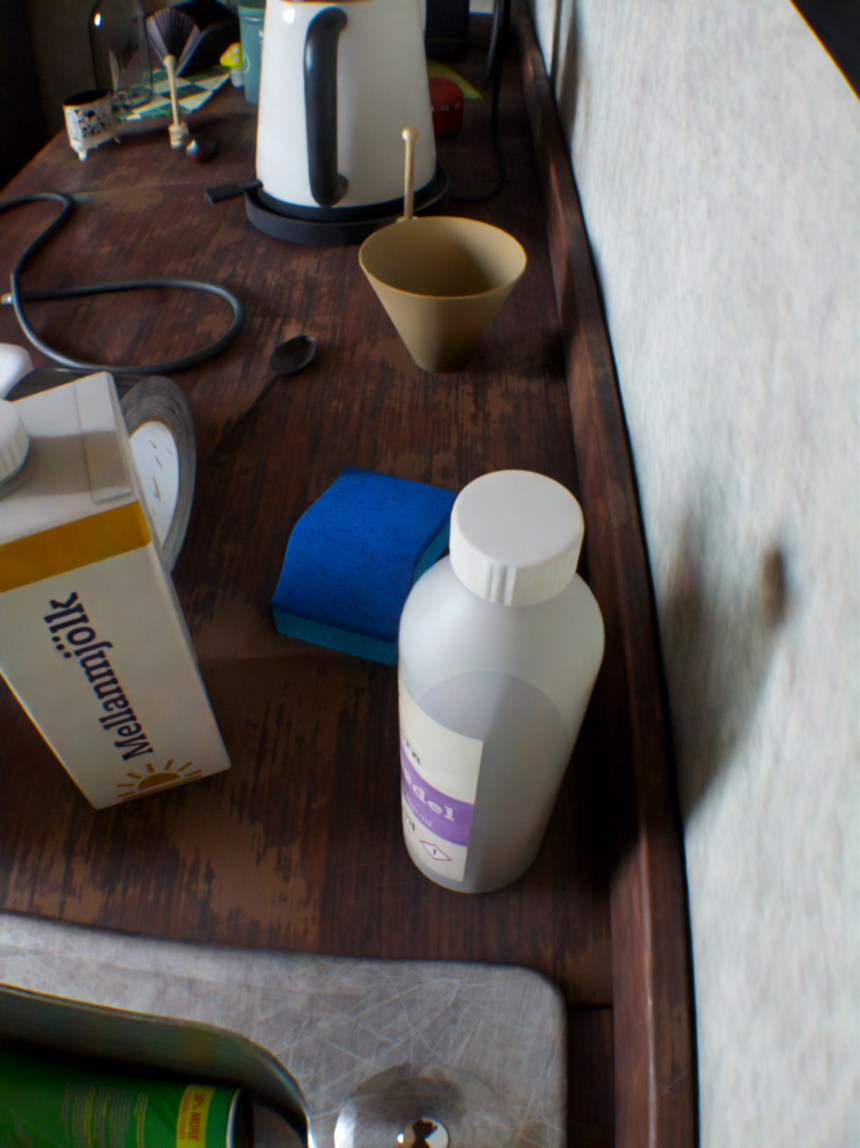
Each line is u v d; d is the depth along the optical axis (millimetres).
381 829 374
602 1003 325
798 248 217
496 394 560
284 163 641
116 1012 312
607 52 490
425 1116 270
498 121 870
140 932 335
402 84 602
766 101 228
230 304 623
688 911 295
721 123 275
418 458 520
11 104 2648
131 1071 432
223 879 356
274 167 650
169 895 349
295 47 565
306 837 370
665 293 372
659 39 354
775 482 241
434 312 501
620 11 439
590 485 465
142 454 444
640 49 396
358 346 589
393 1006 320
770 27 215
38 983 313
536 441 532
